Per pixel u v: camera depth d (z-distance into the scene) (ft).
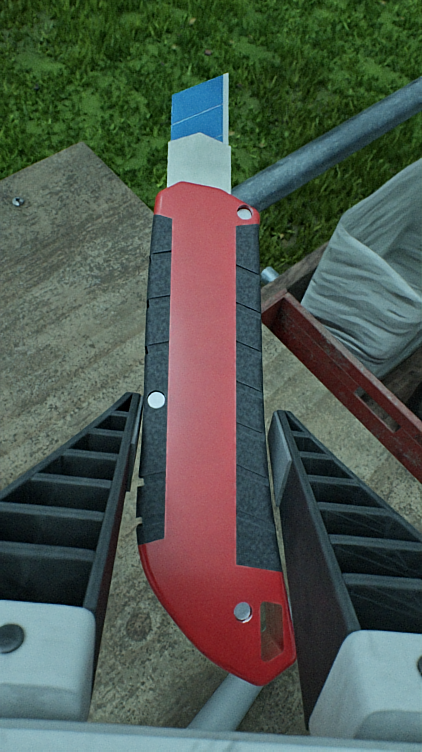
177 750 0.201
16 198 1.285
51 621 0.257
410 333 3.279
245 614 0.436
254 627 0.429
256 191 2.438
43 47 17.587
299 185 2.593
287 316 3.665
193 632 0.424
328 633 0.307
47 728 0.201
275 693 0.921
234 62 18.575
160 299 0.480
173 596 0.428
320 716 0.304
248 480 0.453
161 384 0.462
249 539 0.443
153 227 0.494
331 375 3.670
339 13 20.321
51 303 1.186
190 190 0.503
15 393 1.088
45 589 0.309
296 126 17.405
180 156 0.547
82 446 0.419
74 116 16.535
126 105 16.860
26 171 1.333
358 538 0.349
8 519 0.328
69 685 0.234
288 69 18.610
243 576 0.436
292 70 18.625
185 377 0.465
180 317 0.476
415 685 0.257
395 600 0.320
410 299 3.054
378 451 1.134
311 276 4.178
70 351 1.143
